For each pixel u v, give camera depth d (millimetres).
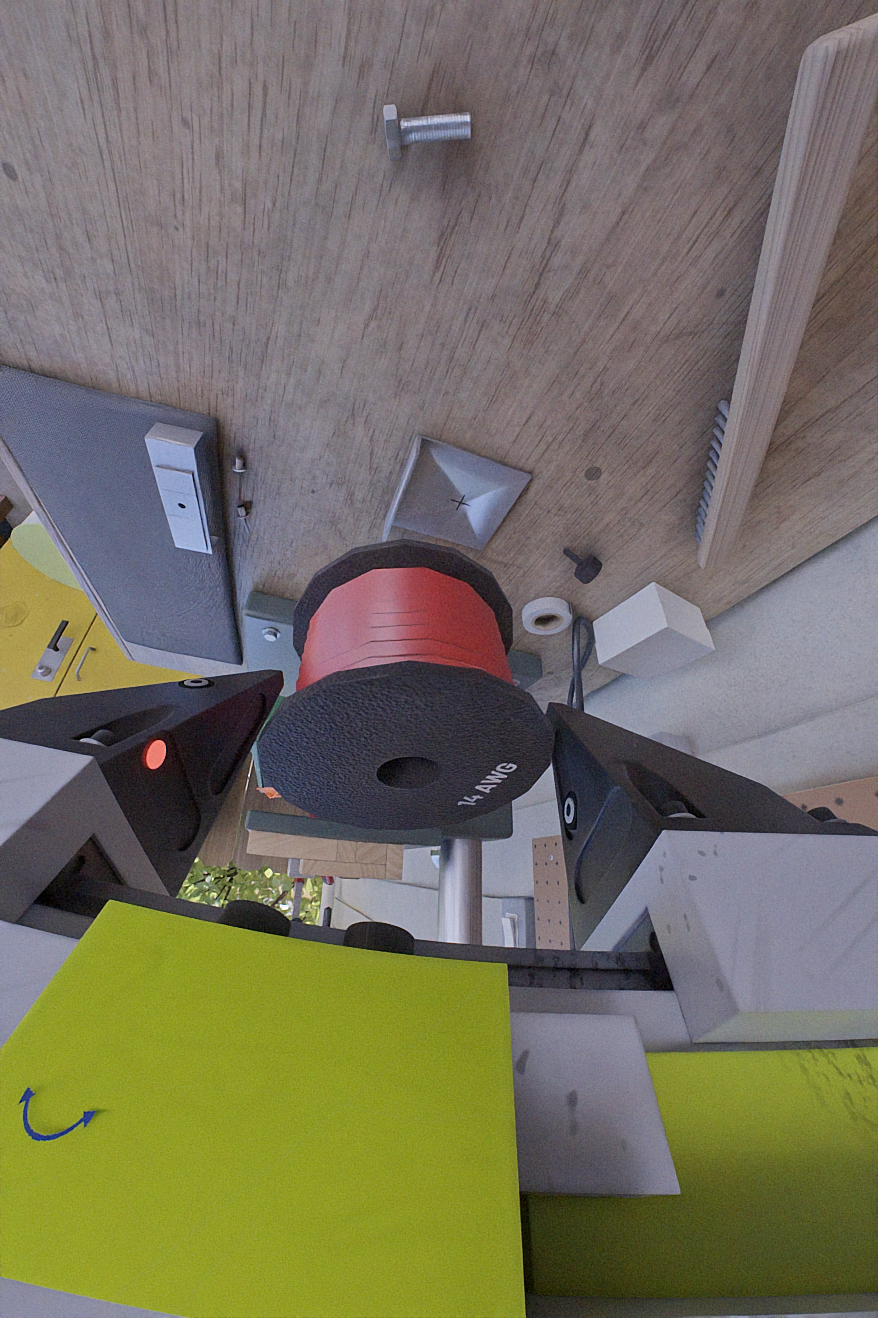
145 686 82
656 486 264
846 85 92
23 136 119
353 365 202
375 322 183
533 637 445
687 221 141
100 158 126
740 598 369
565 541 317
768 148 120
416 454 229
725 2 94
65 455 236
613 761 72
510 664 453
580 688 379
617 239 149
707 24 98
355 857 320
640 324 178
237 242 152
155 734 61
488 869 791
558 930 476
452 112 119
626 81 110
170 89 112
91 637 1266
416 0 98
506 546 325
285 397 217
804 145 103
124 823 53
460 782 102
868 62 87
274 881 2693
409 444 246
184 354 193
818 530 286
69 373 197
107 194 135
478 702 81
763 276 138
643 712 514
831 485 249
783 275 134
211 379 206
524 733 90
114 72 108
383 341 191
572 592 374
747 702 382
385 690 76
